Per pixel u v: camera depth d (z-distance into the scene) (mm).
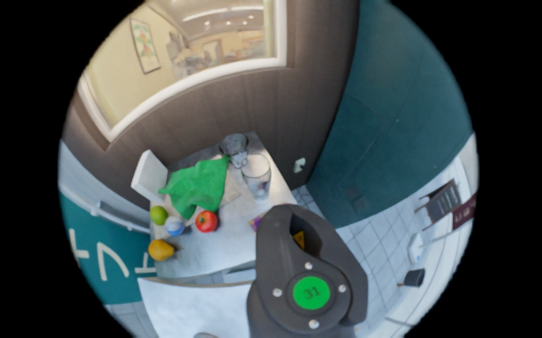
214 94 305
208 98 306
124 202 375
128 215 453
